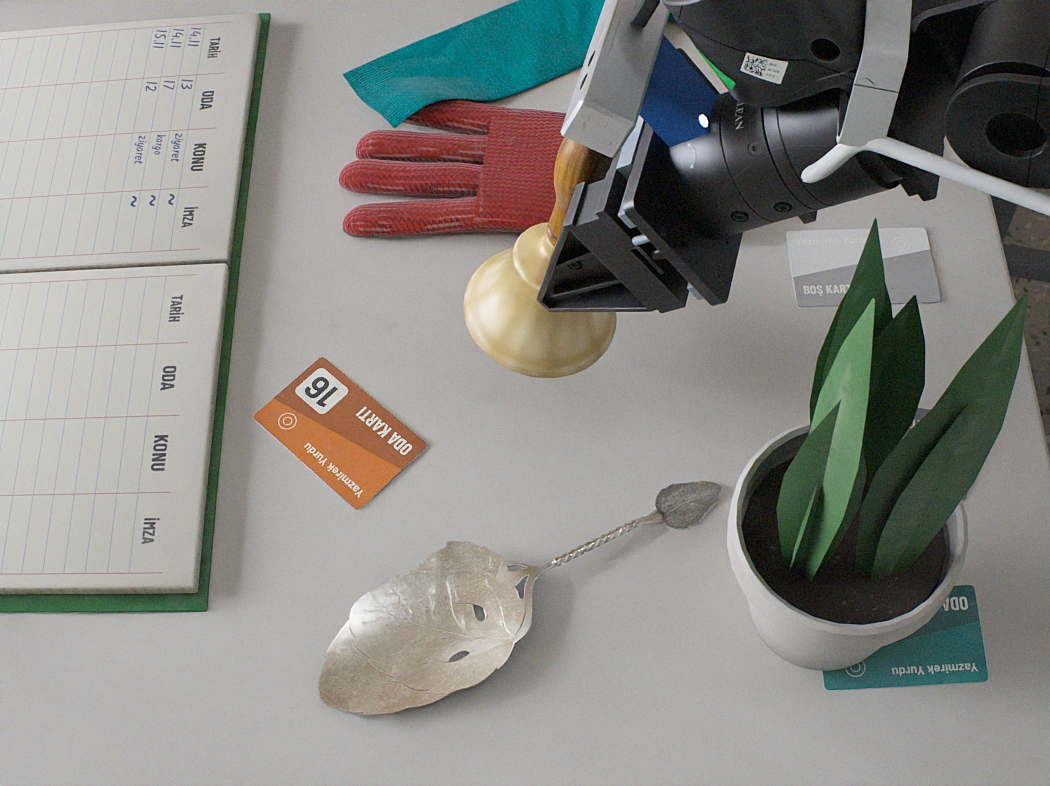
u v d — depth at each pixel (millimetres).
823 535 599
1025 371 803
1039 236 1774
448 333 825
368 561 756
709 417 794
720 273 654
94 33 941
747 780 692
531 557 755
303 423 797
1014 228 1781
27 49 936
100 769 701
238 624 739
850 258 844
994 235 852
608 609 739
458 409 800
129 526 756
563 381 808
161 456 776
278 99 919
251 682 723
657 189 628
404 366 815
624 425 793
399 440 790
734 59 559
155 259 843
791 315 826
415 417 798
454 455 786
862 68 546
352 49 940
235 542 763
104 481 770
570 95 914
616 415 796
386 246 857
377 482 778
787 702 711
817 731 703
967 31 575
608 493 772
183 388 798
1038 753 692
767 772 693
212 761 703
